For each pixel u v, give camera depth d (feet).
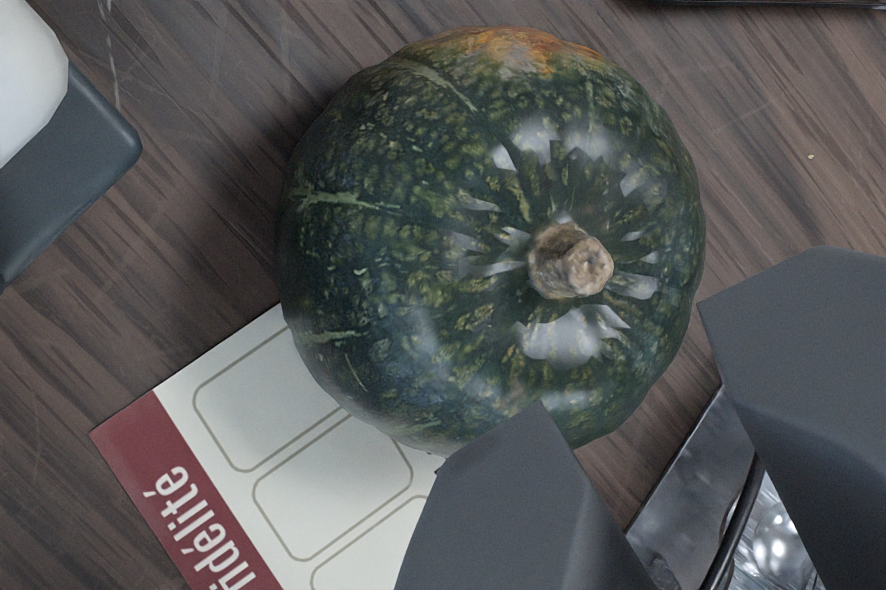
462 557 0.439
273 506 0.854
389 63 0.779
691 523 0.961
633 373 0.773
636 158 0.757
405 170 0.725
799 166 0.991
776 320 0.462
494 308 0.738
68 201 0.662
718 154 0.965
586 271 0.714
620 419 0.795
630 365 0.769
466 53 0.758
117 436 0.817
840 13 1.002
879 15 1.016
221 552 0.843
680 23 0.951
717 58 0.963
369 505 0.877
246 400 0.846
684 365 0.960
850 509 0.406
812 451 0.402
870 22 1.013
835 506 0.415
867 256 0.471
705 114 0.961
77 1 0.801
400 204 0.723
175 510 0.831
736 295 0.495
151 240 0.823
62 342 0.805
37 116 0.580
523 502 0.448
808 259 0.490
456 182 0.723
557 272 0.720
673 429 0.959
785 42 0.984
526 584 0.404
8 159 0.593
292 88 0.852
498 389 0.743
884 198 1.021
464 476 0.488
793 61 0.987
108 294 0.815
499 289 0.737
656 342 0.775
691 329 0.961
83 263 0.809
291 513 0.858
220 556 0.842
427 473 0.891
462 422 0.754
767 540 0.910
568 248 0.718
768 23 0.978
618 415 0.788
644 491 0.952
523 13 0.907
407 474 0.886
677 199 0.770
